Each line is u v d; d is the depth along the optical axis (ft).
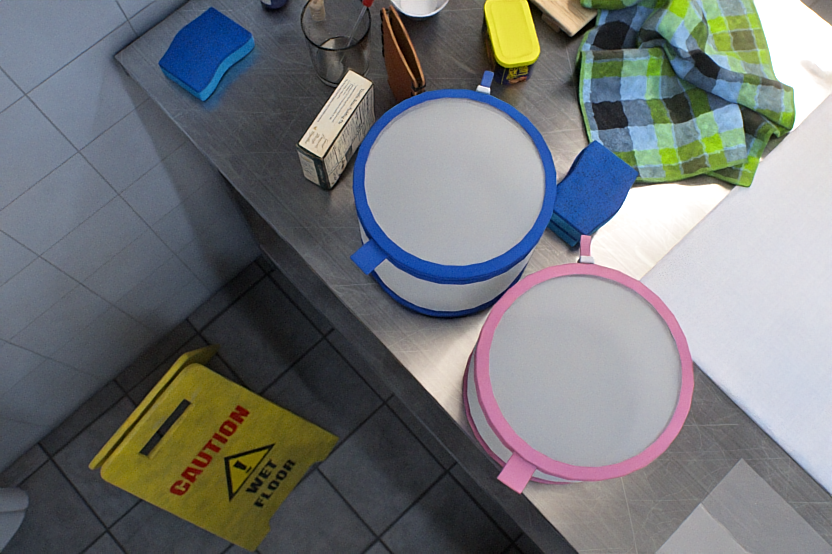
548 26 3.121
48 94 2.995
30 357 4.443
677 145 2.971
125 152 3.637
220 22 2.989
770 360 2.745
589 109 3.005
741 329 2.775
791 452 2.650
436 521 5.342
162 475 3.850
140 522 5.296
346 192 2.900
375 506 5.361
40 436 5.384
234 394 4.014
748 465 2.655
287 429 4.717
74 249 3.937
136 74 3.017
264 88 3.013
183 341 5.649
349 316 5.057
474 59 3.071
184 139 3.918
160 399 3.543
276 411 4.483
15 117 2.959
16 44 2.703
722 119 2.928
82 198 3.661
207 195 4.535
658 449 2.142
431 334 2.757
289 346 5.660
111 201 3.857
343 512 5.343
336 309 5.068
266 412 4.392
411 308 2.744
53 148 3.248
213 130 2.958
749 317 2.788
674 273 2.825
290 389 5.573
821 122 3.010
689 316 2.783
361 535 5.304
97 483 5.360
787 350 2.757
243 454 4.421
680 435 2.678
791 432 2.673
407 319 2.770
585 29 3.121
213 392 3.843
